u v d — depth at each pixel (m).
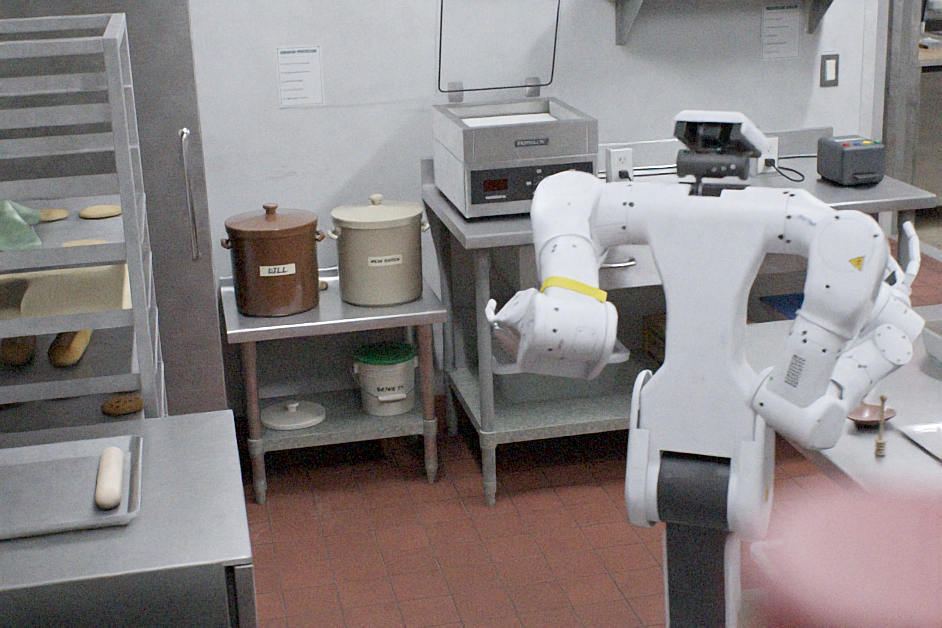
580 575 3.908
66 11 3.571
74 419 2.805
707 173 2.185
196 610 1.980
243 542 2.016
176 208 3.769
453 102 4.548
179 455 2.337
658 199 2.197
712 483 2.222
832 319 2.084
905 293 2.488
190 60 3.668
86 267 2.950
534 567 3.964
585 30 4.698
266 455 4.825
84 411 2.846
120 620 1.961
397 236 4.316
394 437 4.937
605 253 2.264
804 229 2.109
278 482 4.601
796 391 2.131
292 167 4.626
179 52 3.656
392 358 4.517
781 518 0.178
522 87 4.562
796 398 2.134
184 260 3.814
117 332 2.933
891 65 7.092
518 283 4.175
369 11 4.534
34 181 2.456
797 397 2.132
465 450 4.800
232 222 4.315
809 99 4.934
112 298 2.715
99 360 2.760
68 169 3.682
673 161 4.864
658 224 2.193
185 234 3.794
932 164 7.466
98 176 2.477
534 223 2.160
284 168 4.621
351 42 4.550
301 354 4.815
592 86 4.758
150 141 3.705
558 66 4.714
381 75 4.600
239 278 4.314
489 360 4.215
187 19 3.637
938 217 7.702
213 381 3.927
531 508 4.337
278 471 4.688
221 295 4.663
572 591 3.822
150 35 3.629
